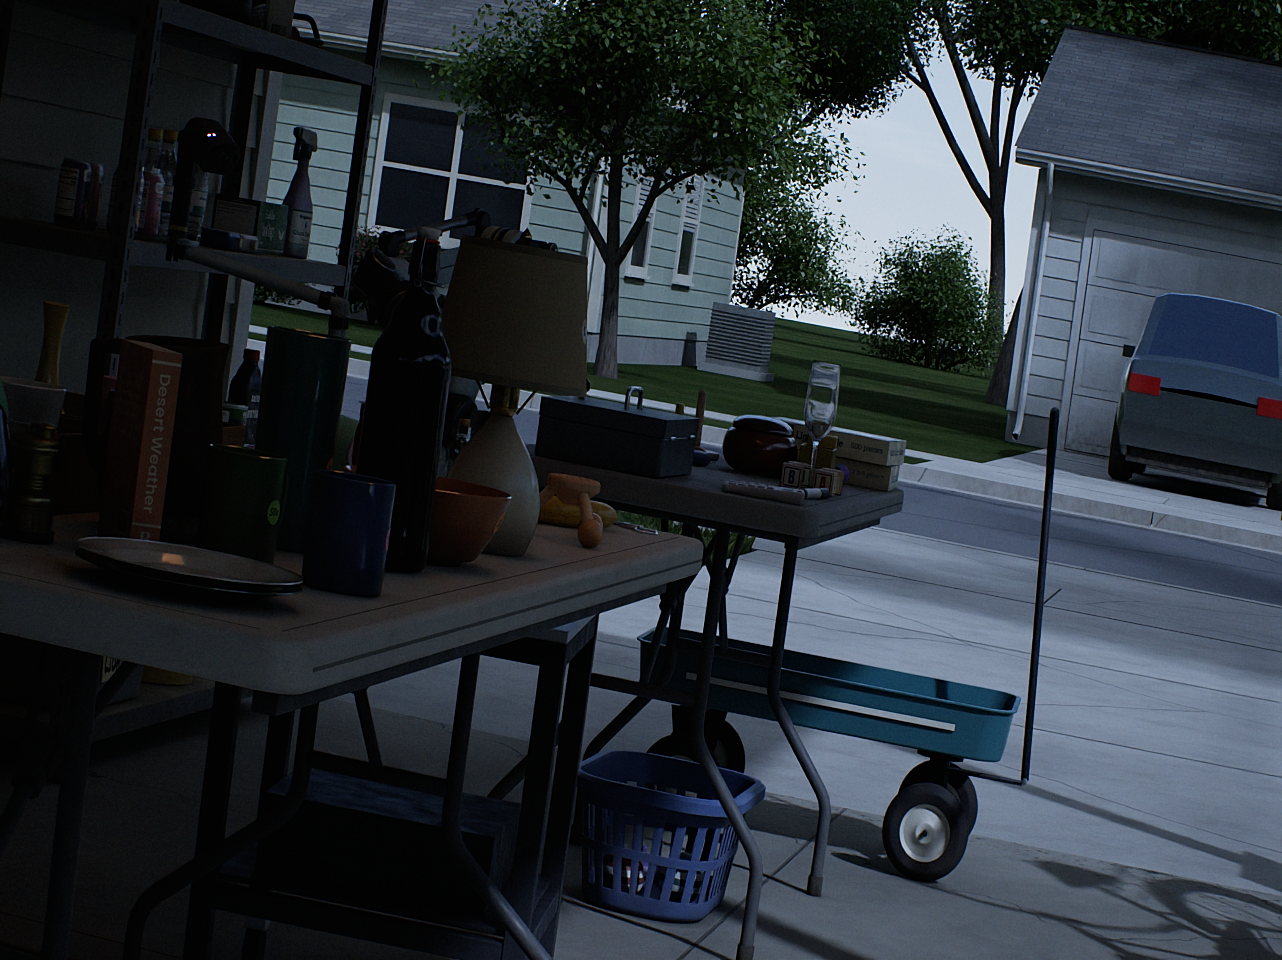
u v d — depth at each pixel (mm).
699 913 5942
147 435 3008
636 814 5883
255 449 3166
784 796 7656
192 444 3186
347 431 4267
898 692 6819
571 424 5535
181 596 2763
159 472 3018
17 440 2961
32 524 2965
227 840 4356
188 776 6489
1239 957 6545
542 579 3494
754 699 6883
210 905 4436
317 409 3298
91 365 3171
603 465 5525
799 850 6943
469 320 3626
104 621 2664
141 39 6075
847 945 5995
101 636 2665
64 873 2879
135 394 3038
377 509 3026
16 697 6282
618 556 3931
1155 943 6550
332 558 3018
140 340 3247
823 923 6169
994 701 7168
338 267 7461
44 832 5666
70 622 2671
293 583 2796
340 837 4505
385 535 3042
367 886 4505
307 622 2771
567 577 3588
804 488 5993
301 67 7570
